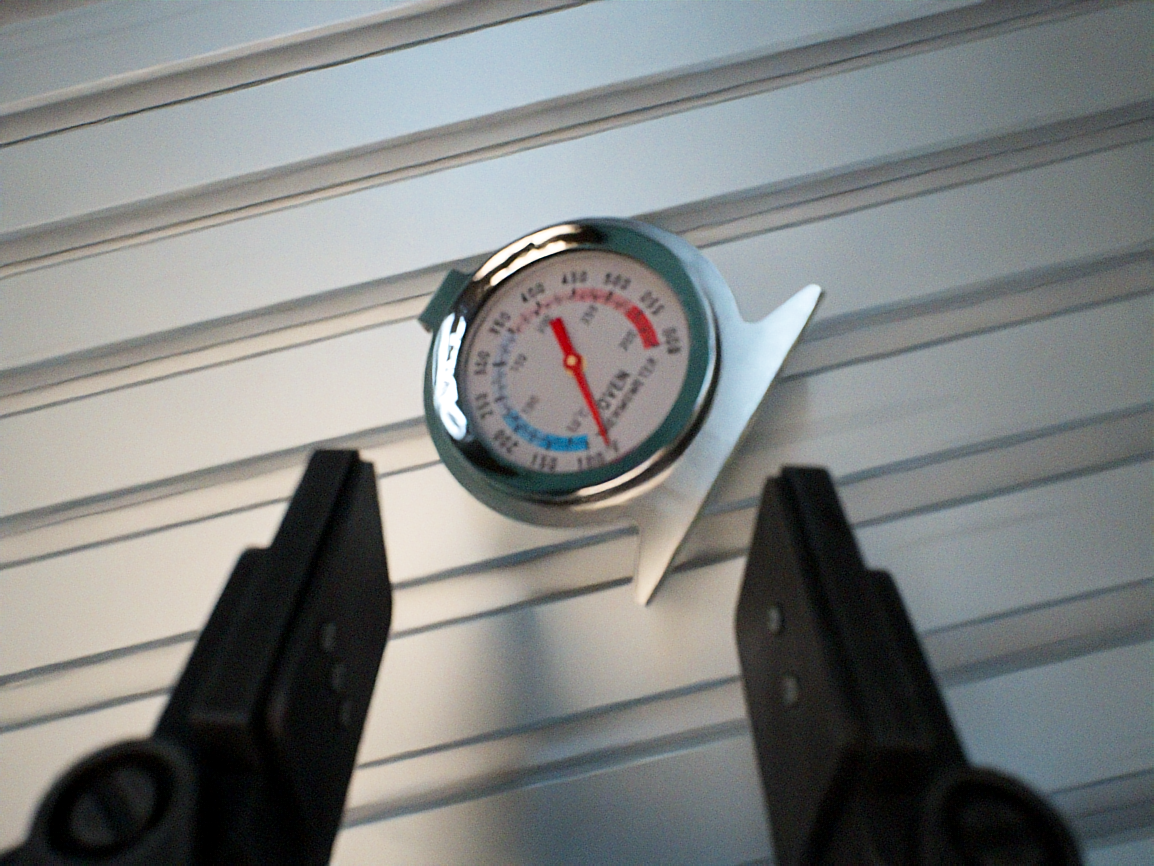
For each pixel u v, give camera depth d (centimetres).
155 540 16.4
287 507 8.9
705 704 16.3
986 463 16.9
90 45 18.8
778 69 18.5
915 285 16.5
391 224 17.4
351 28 18.6
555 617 15.6
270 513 16.3
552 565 17.0
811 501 9.3
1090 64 17.2
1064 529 15.4
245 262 17.5
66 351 17.3
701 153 17.3
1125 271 17.5
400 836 15.0
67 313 17.5
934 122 17.2
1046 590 15.2
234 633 7.4
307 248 17.4
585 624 15.5
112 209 18.0
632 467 13.0
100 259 17.7
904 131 17.2
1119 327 16.1
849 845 7.3
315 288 17.2
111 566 16.3
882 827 7.0
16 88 18.7
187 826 6.2
